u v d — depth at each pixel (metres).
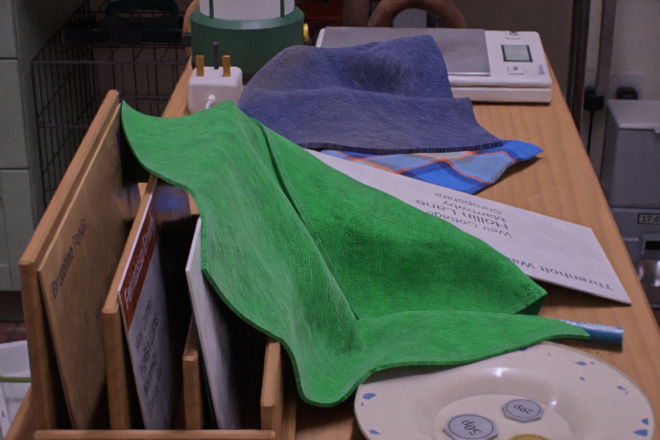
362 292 0.740
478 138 1.014
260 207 0.666
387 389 0.650
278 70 1.060
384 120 1.024
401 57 1.097
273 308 0.614
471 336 0.692
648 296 2.696
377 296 0.741
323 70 1.070
